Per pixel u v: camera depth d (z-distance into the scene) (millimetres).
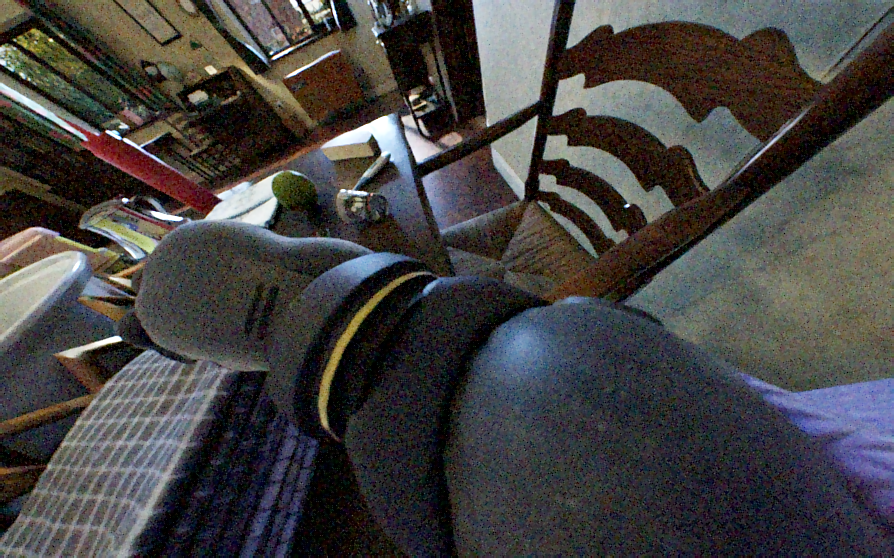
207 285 70
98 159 3203
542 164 533
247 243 75
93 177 3174
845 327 278
